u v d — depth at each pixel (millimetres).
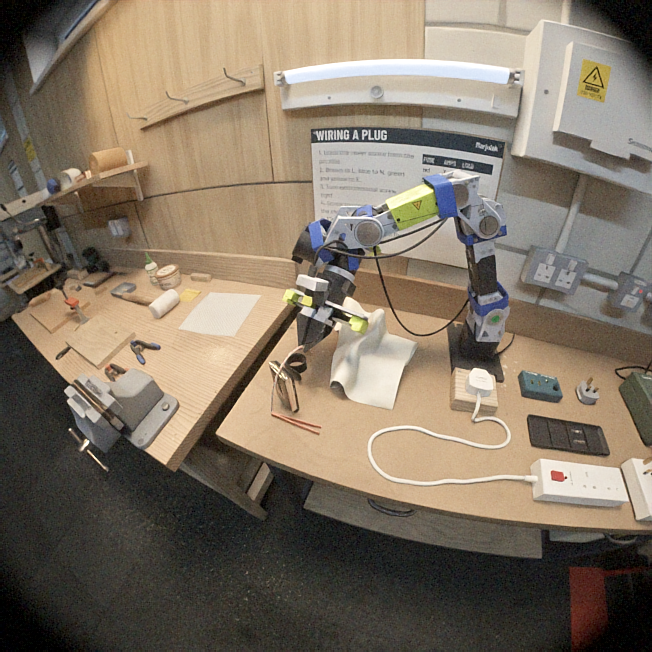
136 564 737
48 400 1426
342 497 918
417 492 330
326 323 430
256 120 511
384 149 467
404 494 330
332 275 429
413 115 405
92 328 659
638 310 399
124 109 568
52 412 1344
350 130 464
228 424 440
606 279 403
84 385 348
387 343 587
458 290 590
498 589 629
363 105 424
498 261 521
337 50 361
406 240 580
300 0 302
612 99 180
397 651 518
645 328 408
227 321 682
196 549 840
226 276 855
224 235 772
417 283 624
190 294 806
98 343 600
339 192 565
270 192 630
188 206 747
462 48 287
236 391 1310
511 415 411
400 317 668
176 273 835
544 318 527
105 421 313
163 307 698
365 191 542
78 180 632
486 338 478
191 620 596
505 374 492
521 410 416
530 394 427
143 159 678
